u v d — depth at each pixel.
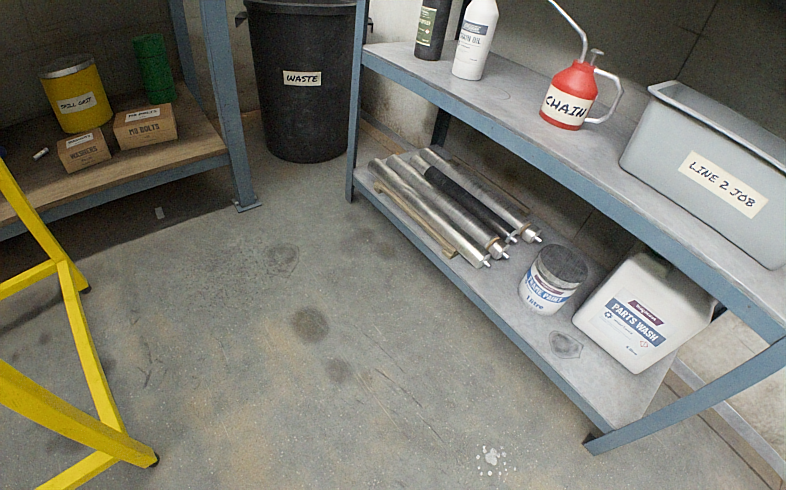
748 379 0.343
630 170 0.471
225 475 0.544
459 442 0.637
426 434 0.643
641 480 0.590
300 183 1.167
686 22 0.516
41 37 0.834
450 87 0.627
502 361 0.775
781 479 0.559
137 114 0.838
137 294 0.780
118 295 0.769
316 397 0.672
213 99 1.375
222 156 0.894
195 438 0.580
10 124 0.918
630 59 0.634
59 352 0.640
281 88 1.031
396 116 1.372
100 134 0.772
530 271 0.729
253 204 1.056
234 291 0.828
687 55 0.541
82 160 0.746
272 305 0.814
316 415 0.646
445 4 0.650
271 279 0.866
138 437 0.559
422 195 0.895
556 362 0.654
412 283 0.914
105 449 0.402
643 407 0.593
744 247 0.373
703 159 0.379
